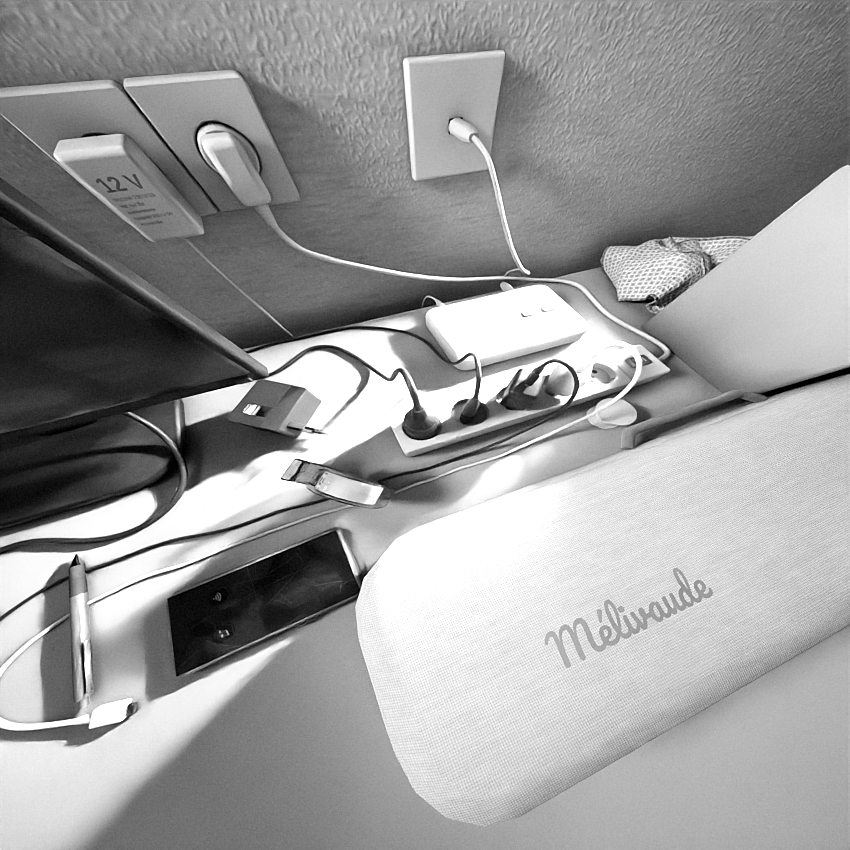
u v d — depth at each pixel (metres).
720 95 0.279
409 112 0.210
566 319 0.348
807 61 0.275
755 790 0.178
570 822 0.172
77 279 0.127
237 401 0.325
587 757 0.123
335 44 0.173
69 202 0.202
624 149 0.301
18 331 0.140
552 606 0.148
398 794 0.177
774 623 0.144
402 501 0.268
